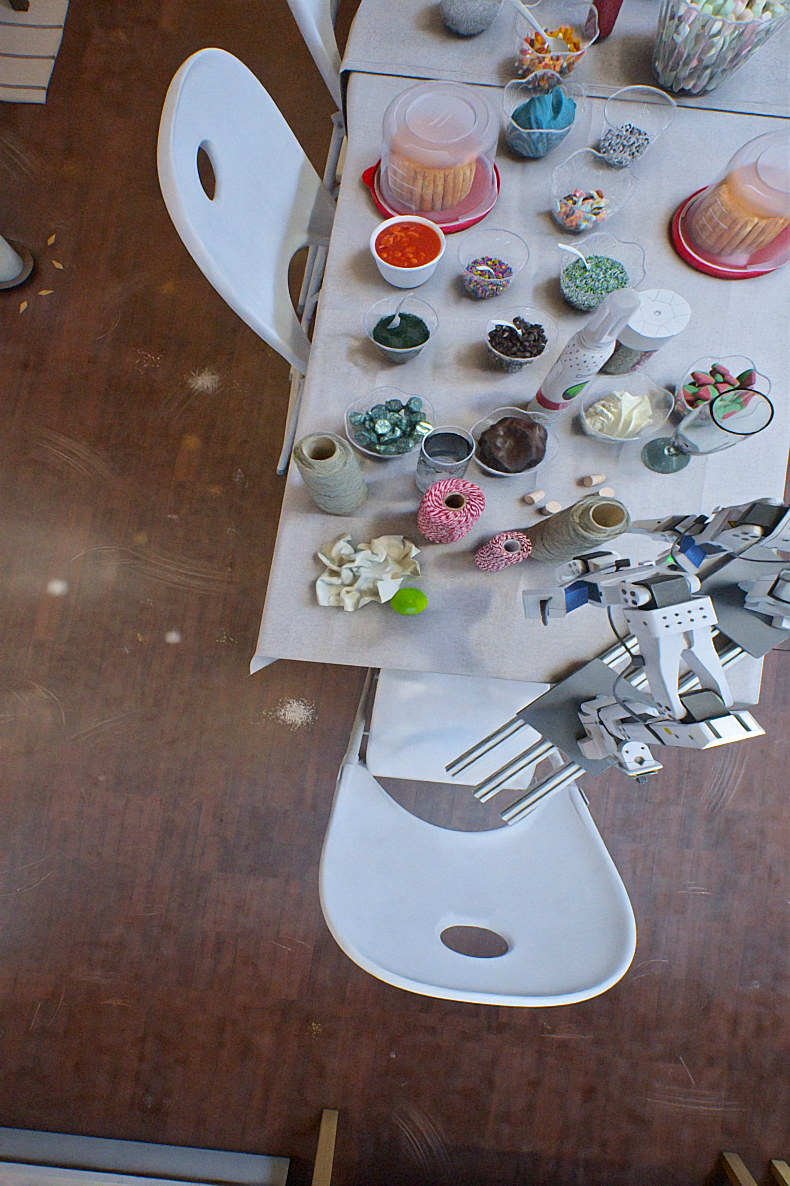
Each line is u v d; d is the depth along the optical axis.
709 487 0.588
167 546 1.337
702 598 0.296
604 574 0.351
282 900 1.281
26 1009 1.269
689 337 0.599
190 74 0.522
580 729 0.545
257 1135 1.248
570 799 0.735
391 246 0.562
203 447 1.353
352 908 0.530
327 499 0.515
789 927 1.269
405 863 0.616
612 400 0.555
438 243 0.562
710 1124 1.242
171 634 1.323
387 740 0.879
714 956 1.266
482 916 0.552
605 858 0.622
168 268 1.383
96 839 1.293
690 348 0.598
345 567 0.543
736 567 0.555
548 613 0.338
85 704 1.314
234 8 1.428
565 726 0.546
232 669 1.317
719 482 0.588
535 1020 1.259
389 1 0.627
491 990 0.465
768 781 1.290
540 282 0.604
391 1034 1.260
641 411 0.556
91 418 1.360
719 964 1.264
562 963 0.497
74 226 1.392
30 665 1.321
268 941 1.275
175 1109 1.253
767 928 1.269
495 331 0.557
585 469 0.590
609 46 0.619
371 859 0.609
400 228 0.563
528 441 0.529
